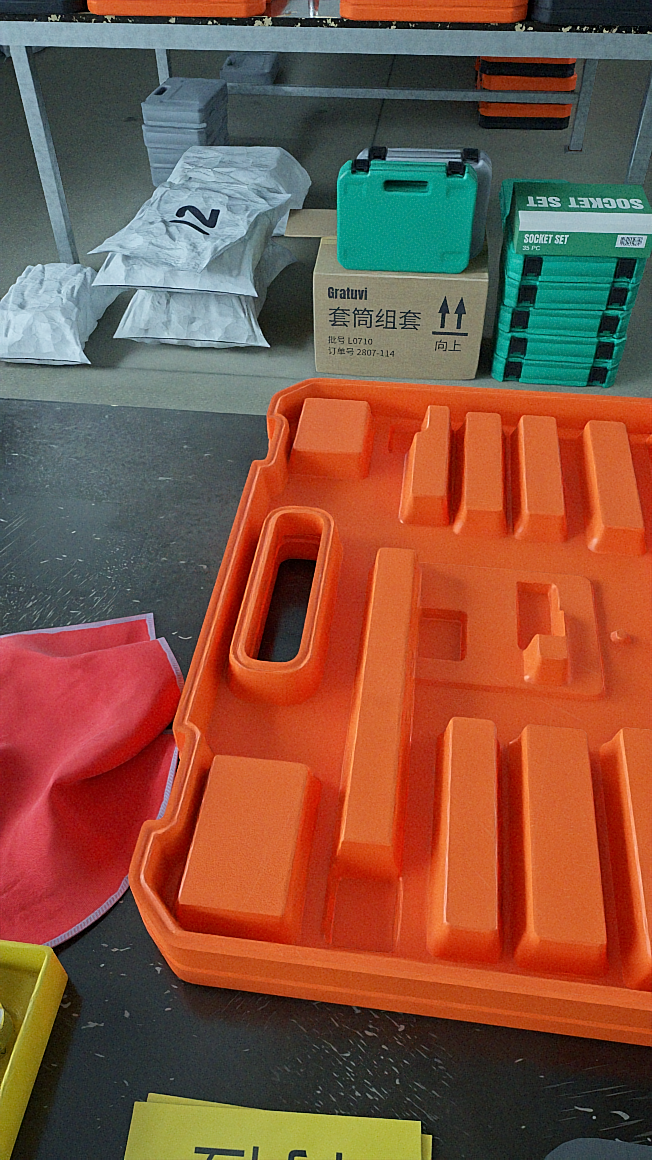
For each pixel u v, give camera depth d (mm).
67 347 2093
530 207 1850
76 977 404
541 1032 384
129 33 1635
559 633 513
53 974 383
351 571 558
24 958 390
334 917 407
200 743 441
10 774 475
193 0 1572
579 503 601
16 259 2575
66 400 2057
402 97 3055
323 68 3829
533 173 2972
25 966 398
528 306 1947
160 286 2010
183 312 2115
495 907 380
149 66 3886
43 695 511
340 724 475
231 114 3430
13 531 620
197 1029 387
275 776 430
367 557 566
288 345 2215
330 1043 383
